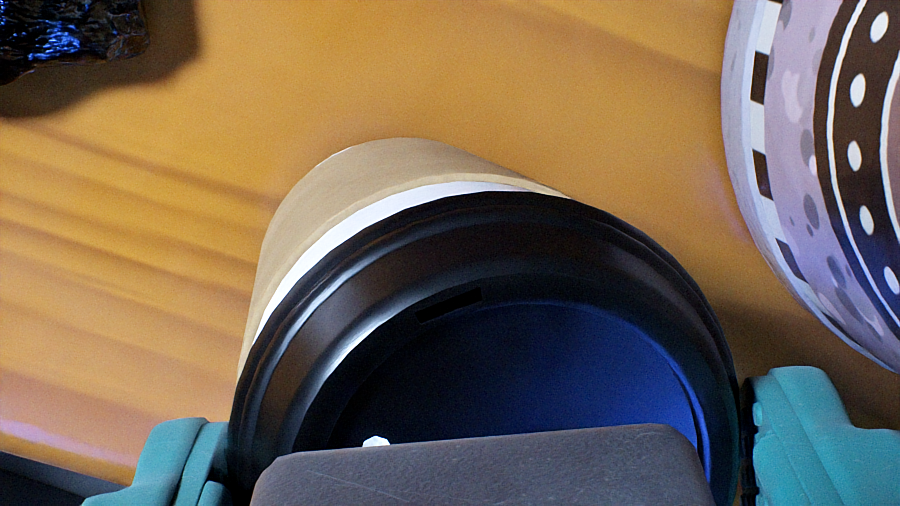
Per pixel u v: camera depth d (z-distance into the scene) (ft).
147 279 0.913
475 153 0.926
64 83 0.873
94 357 0.921
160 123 0.889
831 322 0.938
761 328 0.991
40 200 0.889
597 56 0.922
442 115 0.916
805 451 0.571
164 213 0.904
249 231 0.915
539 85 0.921
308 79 0.896
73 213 0.894
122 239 0.904
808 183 0.829
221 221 0.911
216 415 0.944
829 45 0.796
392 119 0.911
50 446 0.934
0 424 0.923
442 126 0.918
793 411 0.606
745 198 0.933
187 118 0.890
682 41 0.929
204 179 0.902
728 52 0.918
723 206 0.963
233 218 0.912
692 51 0.931
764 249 0.948
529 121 0.926
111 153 0.889
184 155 0.896
